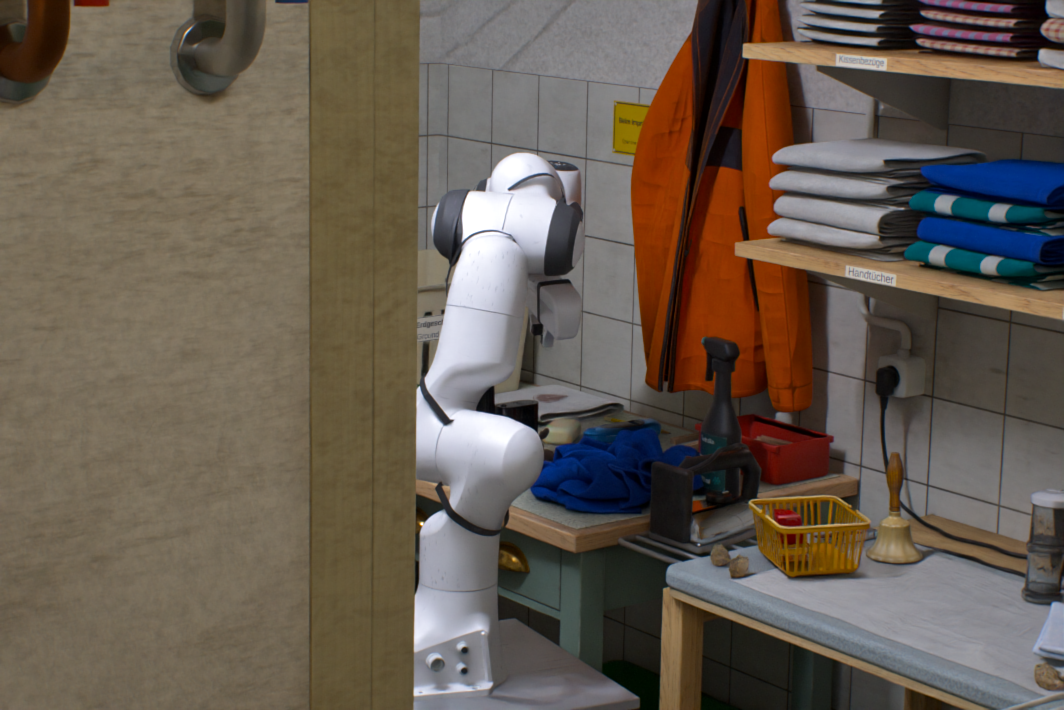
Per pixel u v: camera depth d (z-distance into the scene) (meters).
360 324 1.410
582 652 3.544
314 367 1.394
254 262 1.358
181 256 1.327
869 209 3.369
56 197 1.271
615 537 3.518
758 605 3.166
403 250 1.421
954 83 3.586
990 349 3.587
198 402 1.351
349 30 1.368
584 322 4.386
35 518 1.297
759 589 3.211
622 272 4.279
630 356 4.288
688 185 3.844
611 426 4.040
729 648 4.156
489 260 3.103
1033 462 3.544
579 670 3.235
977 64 3.109
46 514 1.301
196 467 1.358
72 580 1.319
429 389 3.118
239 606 1.394
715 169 3.867
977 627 3.068
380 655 1.464
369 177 1.395
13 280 1.264
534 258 3.187
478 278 3.100
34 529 1.298
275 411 1.386
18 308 1.268
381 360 1.425
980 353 3.604
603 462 3.654
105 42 1.274
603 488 3.580
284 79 1.349
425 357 4.263
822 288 3.865
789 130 3.774
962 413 3.648
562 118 4.371
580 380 4.416
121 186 1.295
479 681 3.149
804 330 3.805
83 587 1.324
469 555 3.120
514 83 4.478
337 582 1.433
